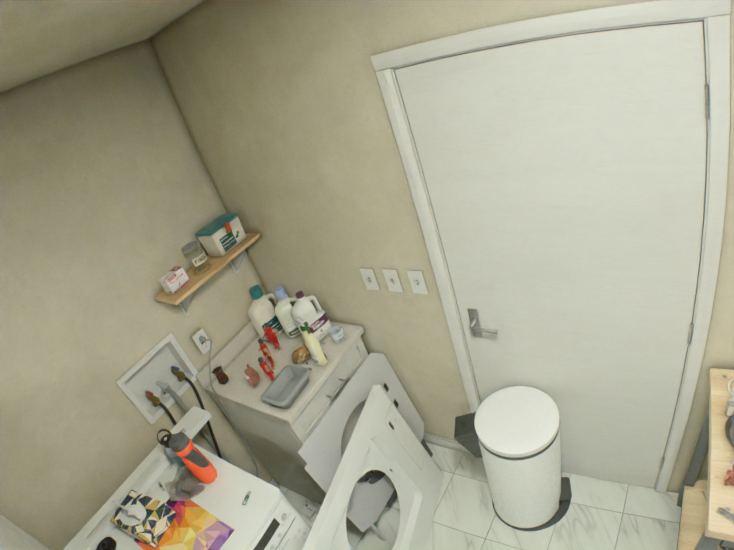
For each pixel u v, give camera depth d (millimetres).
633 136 1046
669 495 1730
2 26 731
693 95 900
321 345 2101
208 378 2088
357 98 1409
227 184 2028
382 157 1504
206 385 2078
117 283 1701
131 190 1729
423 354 2041
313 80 1448
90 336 1604
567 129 1133
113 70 1592
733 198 977
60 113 1432
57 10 807
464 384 1999
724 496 924
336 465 1839
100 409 1635
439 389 2145
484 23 1069
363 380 2029
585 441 1838
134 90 1687
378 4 1174
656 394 1484
